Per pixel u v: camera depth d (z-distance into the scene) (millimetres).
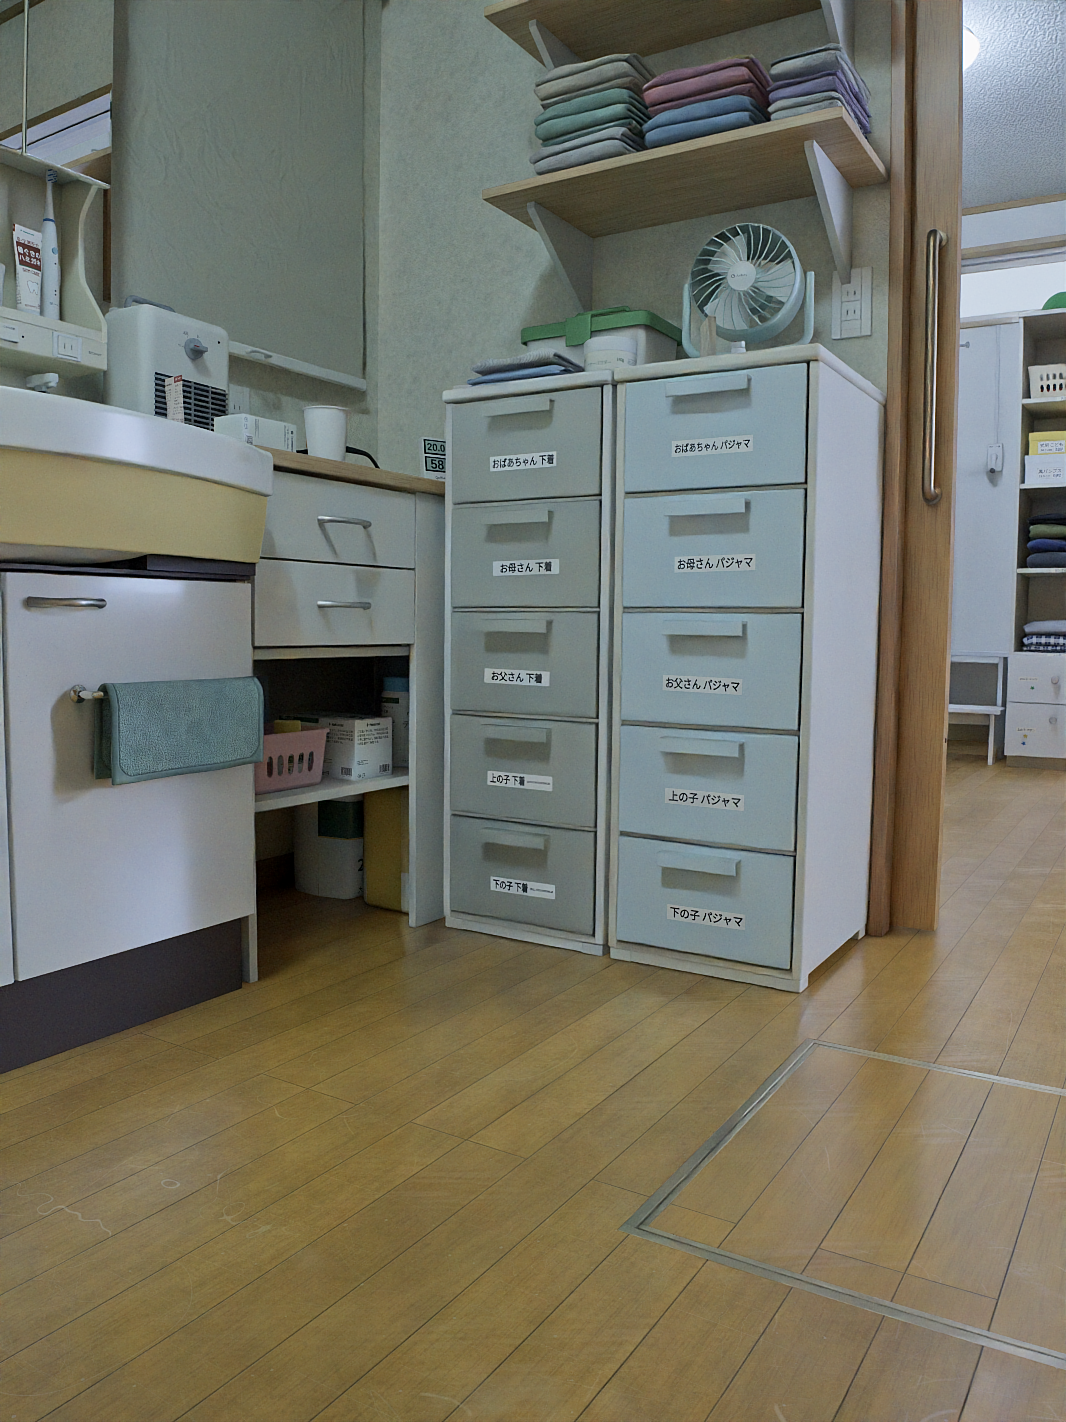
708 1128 1162
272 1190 1020
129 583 1359
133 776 1315
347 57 2260
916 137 1832
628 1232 956
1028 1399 732
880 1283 877
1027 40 3226
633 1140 1134
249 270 2060
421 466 1970
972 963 1746
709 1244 938
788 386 1541
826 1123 1174
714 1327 821
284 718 1939
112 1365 763
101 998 1386
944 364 1836
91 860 1331
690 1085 1274
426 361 2362
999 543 4634
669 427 1644
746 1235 952
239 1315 827
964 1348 791
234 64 1998
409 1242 936
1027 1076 1294
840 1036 1430
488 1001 1559
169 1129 1141
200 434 1294
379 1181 1042
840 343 1882
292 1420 714
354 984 1625
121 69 1787
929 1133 1148
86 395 1802
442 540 1943
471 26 2246
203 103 1941
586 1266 903
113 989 1402
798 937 1591
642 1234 953
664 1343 802
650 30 1944
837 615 1651
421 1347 794
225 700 1434
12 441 1069
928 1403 732
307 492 1646
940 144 1811
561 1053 1369
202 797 1479
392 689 2030
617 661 1723
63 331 1610
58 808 1288
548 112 1868
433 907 1977
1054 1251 918
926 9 1805
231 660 1511
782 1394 744
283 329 2146
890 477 1841
